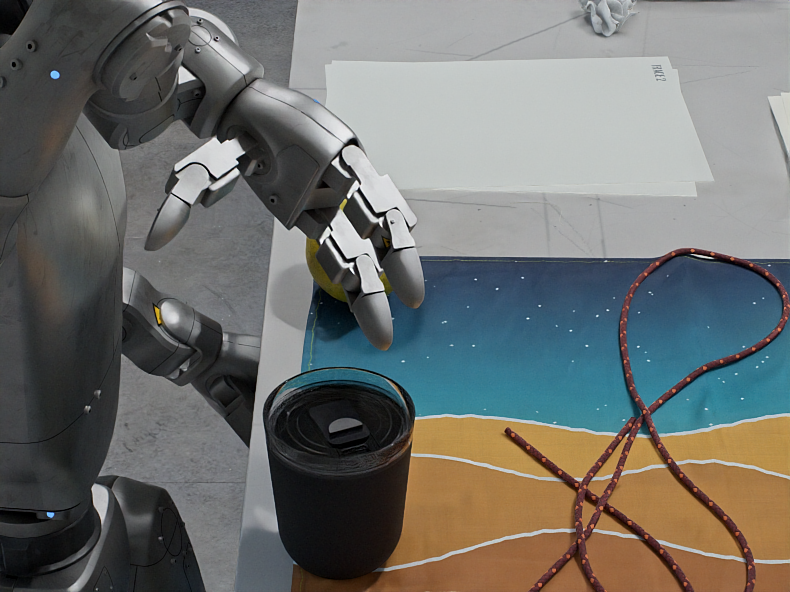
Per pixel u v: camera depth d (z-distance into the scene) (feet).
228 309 10.049
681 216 5.065
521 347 4.587
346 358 4.549
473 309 4.713
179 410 9.364
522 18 5.979
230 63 3.985
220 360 5.321
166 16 3.479
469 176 5.203
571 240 4.969
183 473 8.983
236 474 8.979
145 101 3.805
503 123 5.434
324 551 3.846
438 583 3.932
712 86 5.634
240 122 3.986
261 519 4.093
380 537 3.857
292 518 3.835
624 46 5.833
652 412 4.377
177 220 3.860
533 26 5.936
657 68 5.701
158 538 5.210
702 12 6.019
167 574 5.237
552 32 5.904
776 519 4.096
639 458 4.257
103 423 4.538
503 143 5.345
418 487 4.174
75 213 4.116
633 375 4.501
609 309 4.715
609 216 5.063
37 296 4.056
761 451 4.279
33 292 4.044
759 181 5.208
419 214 5.066
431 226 5.020
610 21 5.864
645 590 3.919
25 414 4.223
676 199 5.132
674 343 4.596
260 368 4.522
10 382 4.171
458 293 4.767
